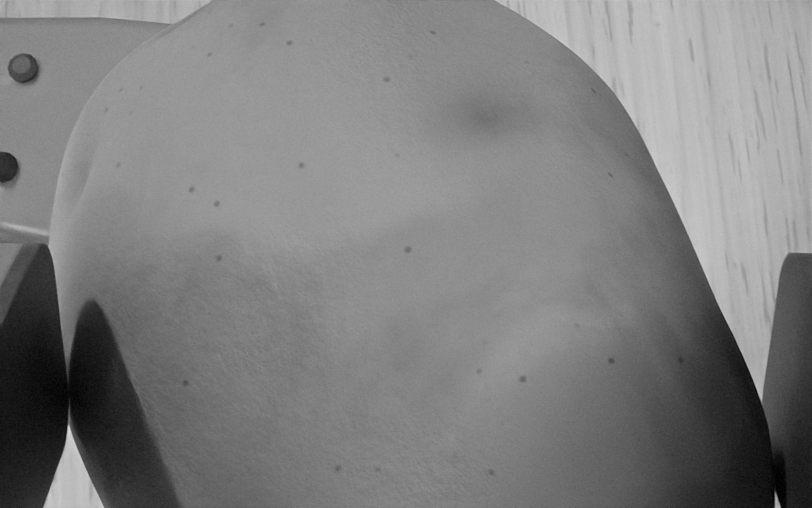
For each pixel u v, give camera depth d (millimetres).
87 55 308
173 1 339
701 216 324
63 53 309
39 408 133
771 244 322
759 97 332
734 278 320
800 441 129
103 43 309
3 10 338
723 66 335
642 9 338
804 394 128
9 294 125
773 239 323
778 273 321
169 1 339
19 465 126
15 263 130
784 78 334
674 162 328
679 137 329
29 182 300
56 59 308
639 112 331
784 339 135
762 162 328
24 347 128
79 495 306
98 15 337
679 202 325
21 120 304
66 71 307
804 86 333
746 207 325
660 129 330
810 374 126
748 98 332
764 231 323
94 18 312
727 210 325
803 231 323
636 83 333
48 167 301
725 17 338
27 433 129
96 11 338
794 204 325
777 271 321
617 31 337
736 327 317
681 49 336
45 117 304
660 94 332
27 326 129
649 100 332
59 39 310
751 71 334
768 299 319
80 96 306
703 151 329
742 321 317
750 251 322
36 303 132
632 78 334
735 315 318
